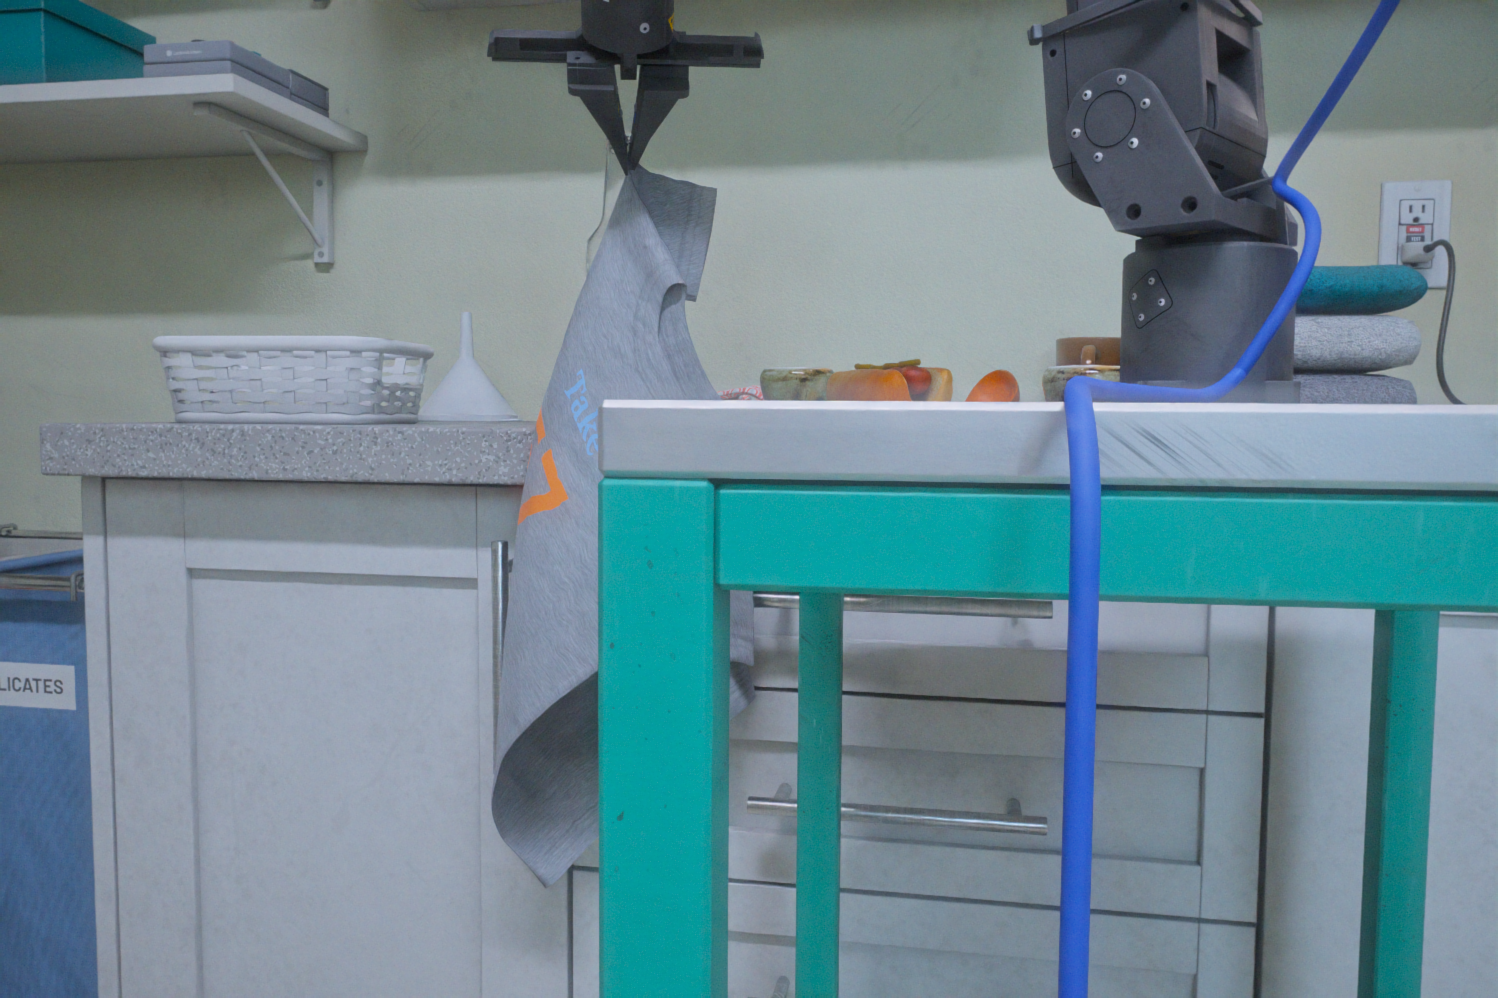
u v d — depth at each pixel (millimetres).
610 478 233
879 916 798
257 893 898
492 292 1409
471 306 1416
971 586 224
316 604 871
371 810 875
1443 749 730
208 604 889
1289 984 750
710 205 756
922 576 225
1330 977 745
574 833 801
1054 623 770
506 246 1402
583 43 699
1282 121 1230
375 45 1416
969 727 778
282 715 883
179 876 901
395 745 867
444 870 867
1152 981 774
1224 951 756
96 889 916
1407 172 1211
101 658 901
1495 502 210
